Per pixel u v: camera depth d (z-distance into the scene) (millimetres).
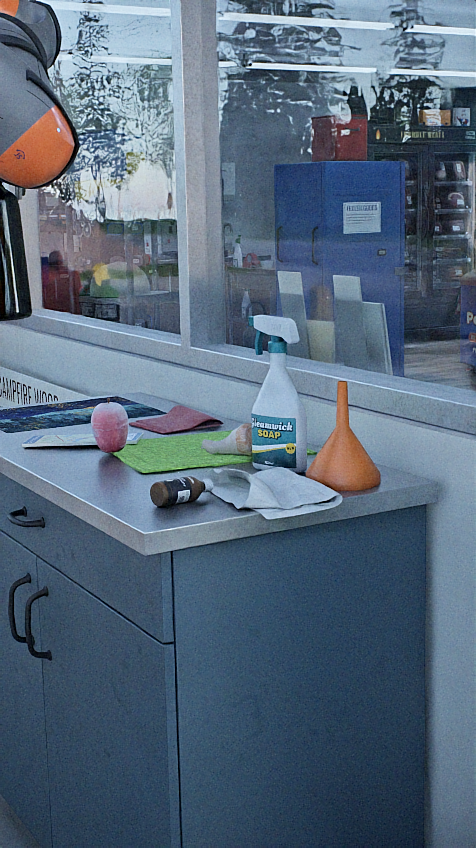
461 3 5901
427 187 10933
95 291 3705
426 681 2093
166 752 1808
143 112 10307
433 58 9311
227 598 1814
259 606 1846
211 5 2689
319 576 1896
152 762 1860
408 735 2046
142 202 3450
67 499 1944
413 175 11178
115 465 2125
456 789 2053
